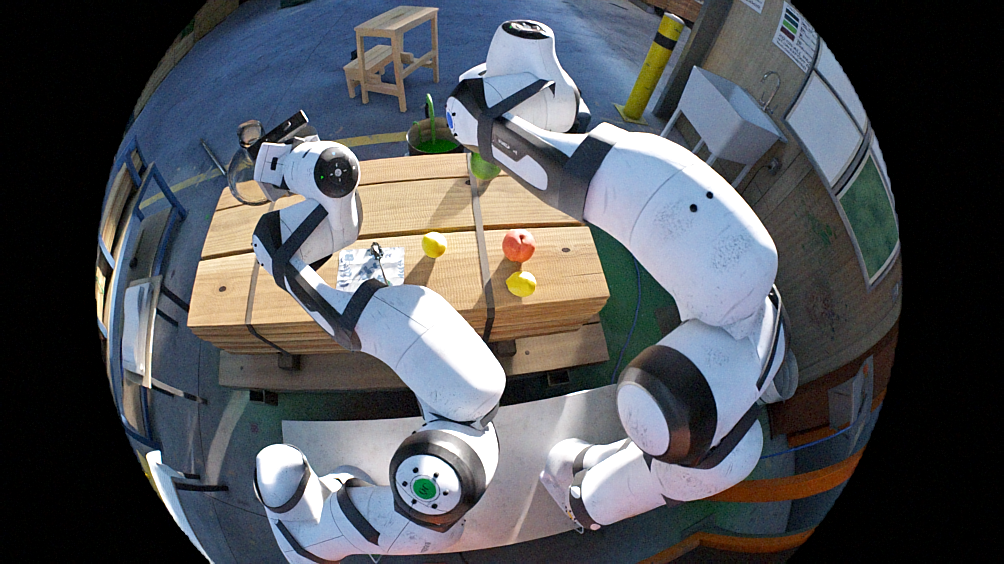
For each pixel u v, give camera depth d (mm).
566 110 383
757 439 218
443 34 2858
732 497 890
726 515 1116
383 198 891
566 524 676
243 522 842
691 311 230
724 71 1720
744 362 201
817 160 976
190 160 1770
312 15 3367
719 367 201
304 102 2127
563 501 699
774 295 231
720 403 192
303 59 2519
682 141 2429
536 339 1141
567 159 263
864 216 683
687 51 1854
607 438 795
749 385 197
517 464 745
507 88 352
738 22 1298
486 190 944
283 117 2028
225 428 1062
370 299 368
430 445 285
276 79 2324
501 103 332
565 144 270
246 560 693
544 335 1051
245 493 935
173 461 822
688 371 203
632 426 225
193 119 2051
